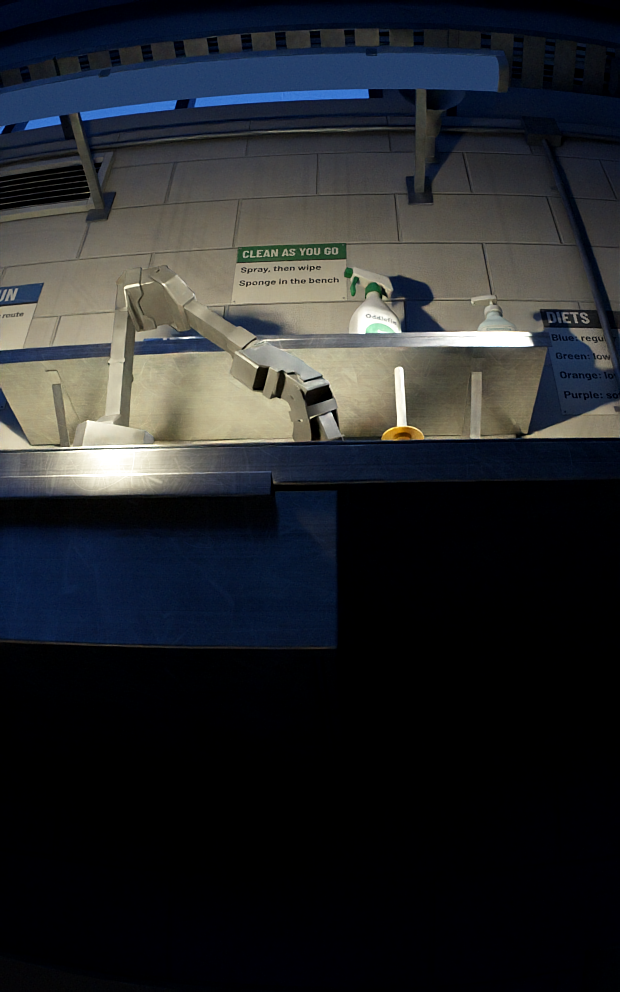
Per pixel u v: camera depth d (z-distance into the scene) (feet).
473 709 4.222
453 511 2.552
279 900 3.753
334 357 4.639
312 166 6.952
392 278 6.073
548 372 5.480
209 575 2.227
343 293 6.007
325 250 6.289
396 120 7.325
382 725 4.242
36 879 3.839
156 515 2.344
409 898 3.713
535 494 2.459
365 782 4.077
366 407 5.009
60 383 4.853
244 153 7.145
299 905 3.733
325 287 6.055
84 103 5.610
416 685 3.898
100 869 3.874
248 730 2.854
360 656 3.584
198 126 7.489
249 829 3.974
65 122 7.679
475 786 4.015
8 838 3.971
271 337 4.544
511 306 5.845
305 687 2.443
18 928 3.665
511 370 4.676
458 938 3.564
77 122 6.025
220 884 3.815
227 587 2.204
